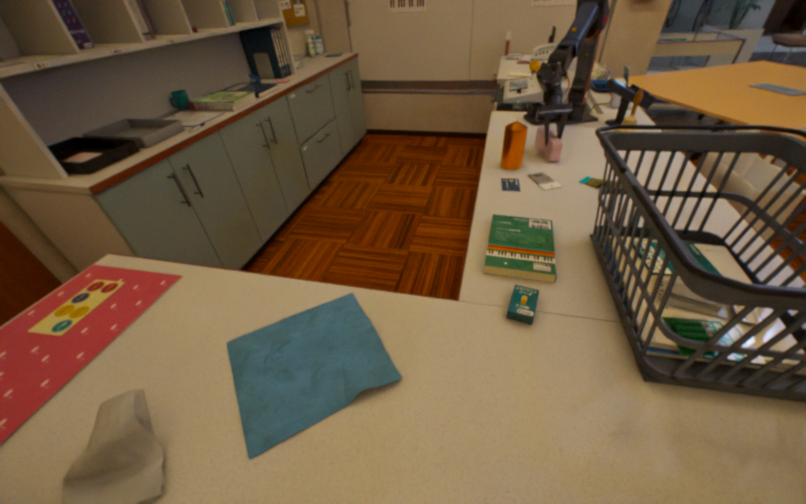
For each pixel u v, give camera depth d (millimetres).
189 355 616
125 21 1488
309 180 2738
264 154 2163
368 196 2885
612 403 513
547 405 515
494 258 754
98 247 1467
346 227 2538
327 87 2844
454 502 426
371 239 2406
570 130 1393
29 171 1317
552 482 437
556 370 560
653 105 3949
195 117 1849
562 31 3077
